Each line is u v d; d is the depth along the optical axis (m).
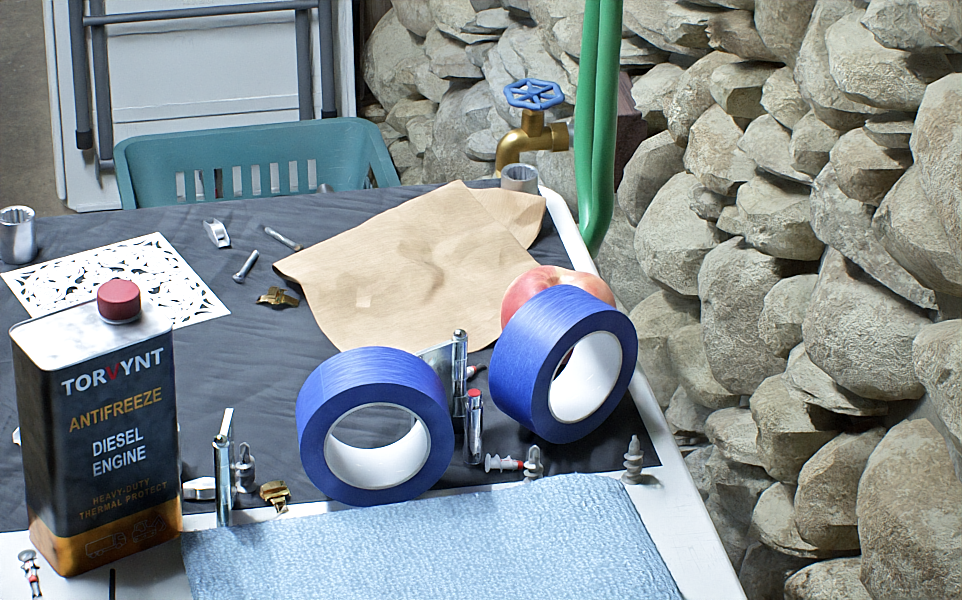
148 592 1.834
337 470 1.906
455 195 2.303
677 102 2.581
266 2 3.976
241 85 4.062
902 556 2.013
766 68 2.462
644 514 1.927
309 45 4.042
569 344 1.946
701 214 2.554
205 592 1.803
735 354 2.448
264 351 2.107
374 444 1.997
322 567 1.831
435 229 2.267
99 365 1.763
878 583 2.066
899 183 2.001
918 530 2.000
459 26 3.581
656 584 1.817
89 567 1.851
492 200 2.299
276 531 1.866
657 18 2.725
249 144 3.923
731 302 2.436
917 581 2.011
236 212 2.302
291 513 1.920
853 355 2.138
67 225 2.277
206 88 4.052
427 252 2.234
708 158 2.469
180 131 4.068
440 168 3.690
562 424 1.984
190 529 1.899
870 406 2.188
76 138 3.987
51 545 1.841
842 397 2.197
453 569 1.832
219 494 1.863
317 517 1.882
